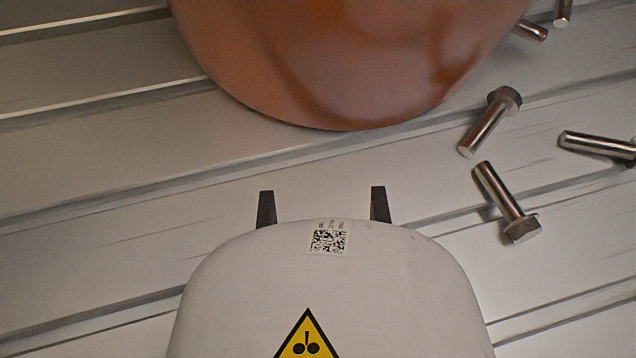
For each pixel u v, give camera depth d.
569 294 0.232
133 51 0.270
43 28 0.274
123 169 0.241
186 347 0.099
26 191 0.232
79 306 0.213
